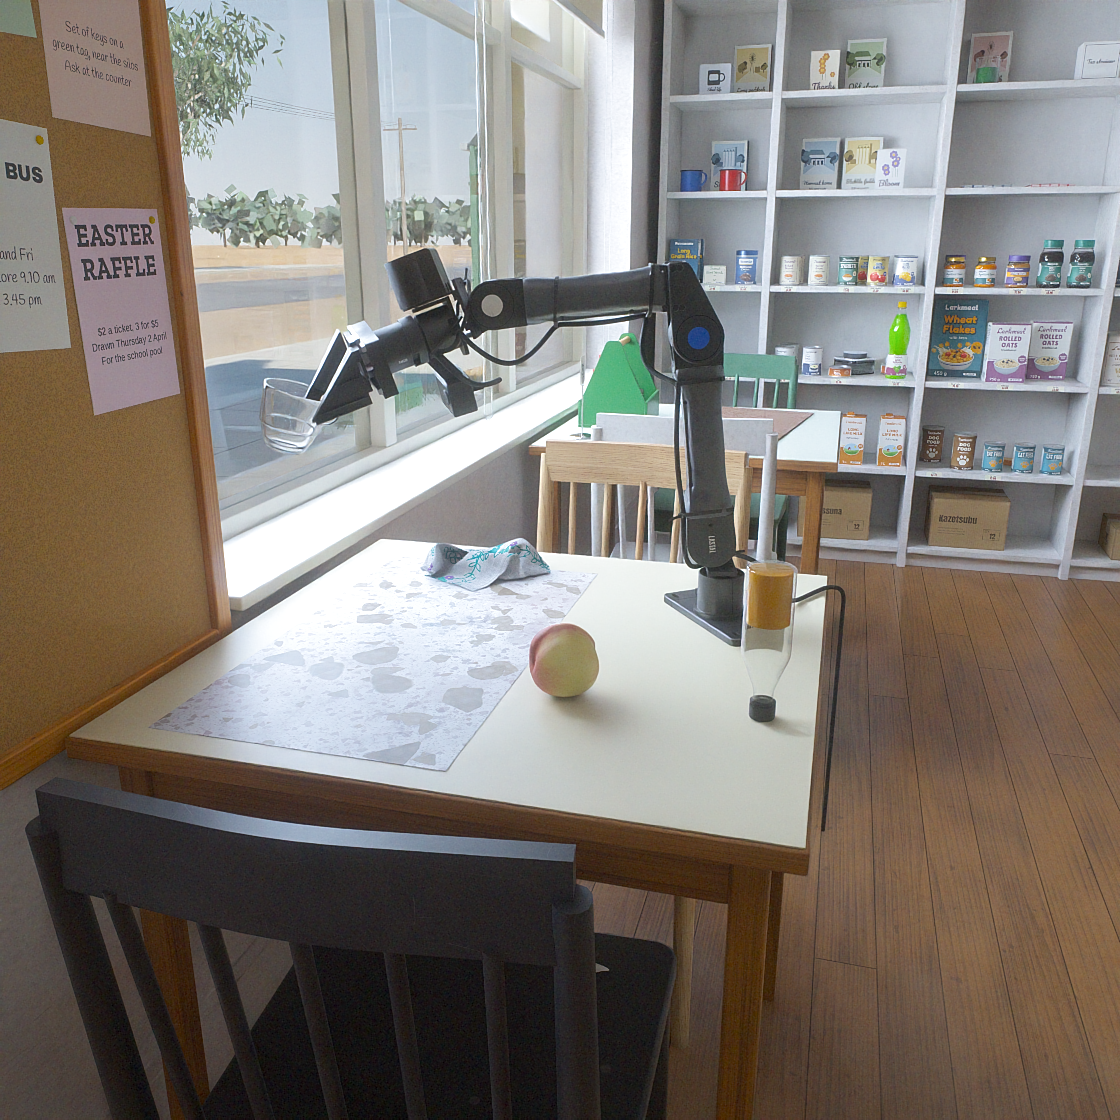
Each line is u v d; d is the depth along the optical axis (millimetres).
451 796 920
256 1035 1023
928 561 3946
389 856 610
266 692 1127
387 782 940
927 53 3686
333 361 1255
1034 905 1937
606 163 3548
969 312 3764
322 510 1787
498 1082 675
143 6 1085
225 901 645
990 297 3864
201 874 645
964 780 2387
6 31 918
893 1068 1556
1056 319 3824
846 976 1751
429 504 2006
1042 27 3567
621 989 1085
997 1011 1671
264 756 988
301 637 1283
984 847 2123
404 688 1136
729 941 918
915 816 2237
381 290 2082
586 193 3582
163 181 1139
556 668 1074
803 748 1002
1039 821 2218
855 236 3932
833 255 3974
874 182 3800
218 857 636
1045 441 3959
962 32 3377
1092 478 3702
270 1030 1029
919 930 1867
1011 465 3907
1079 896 1964
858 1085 1525
